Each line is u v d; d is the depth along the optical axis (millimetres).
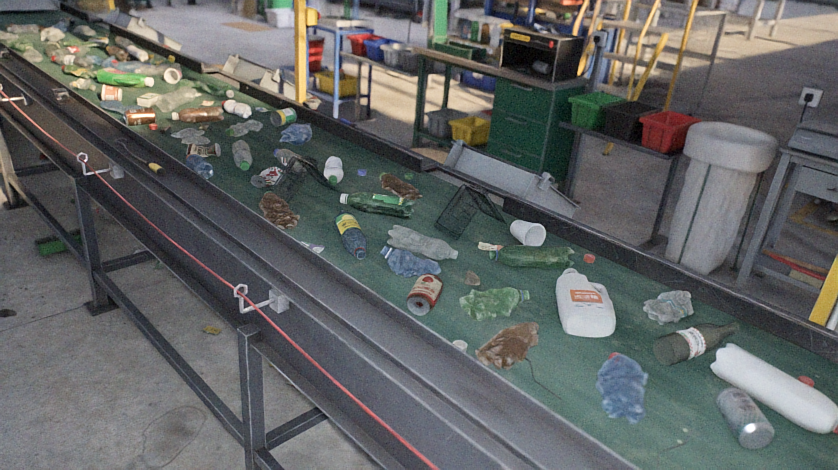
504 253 1828
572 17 6420
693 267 3626
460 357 1293
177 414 2306
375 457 1410
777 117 7249
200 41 8416
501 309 1558
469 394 1222
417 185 2240
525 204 2013
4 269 3074
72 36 4010
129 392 2388
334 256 1729
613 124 3752
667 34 5394
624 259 1799
